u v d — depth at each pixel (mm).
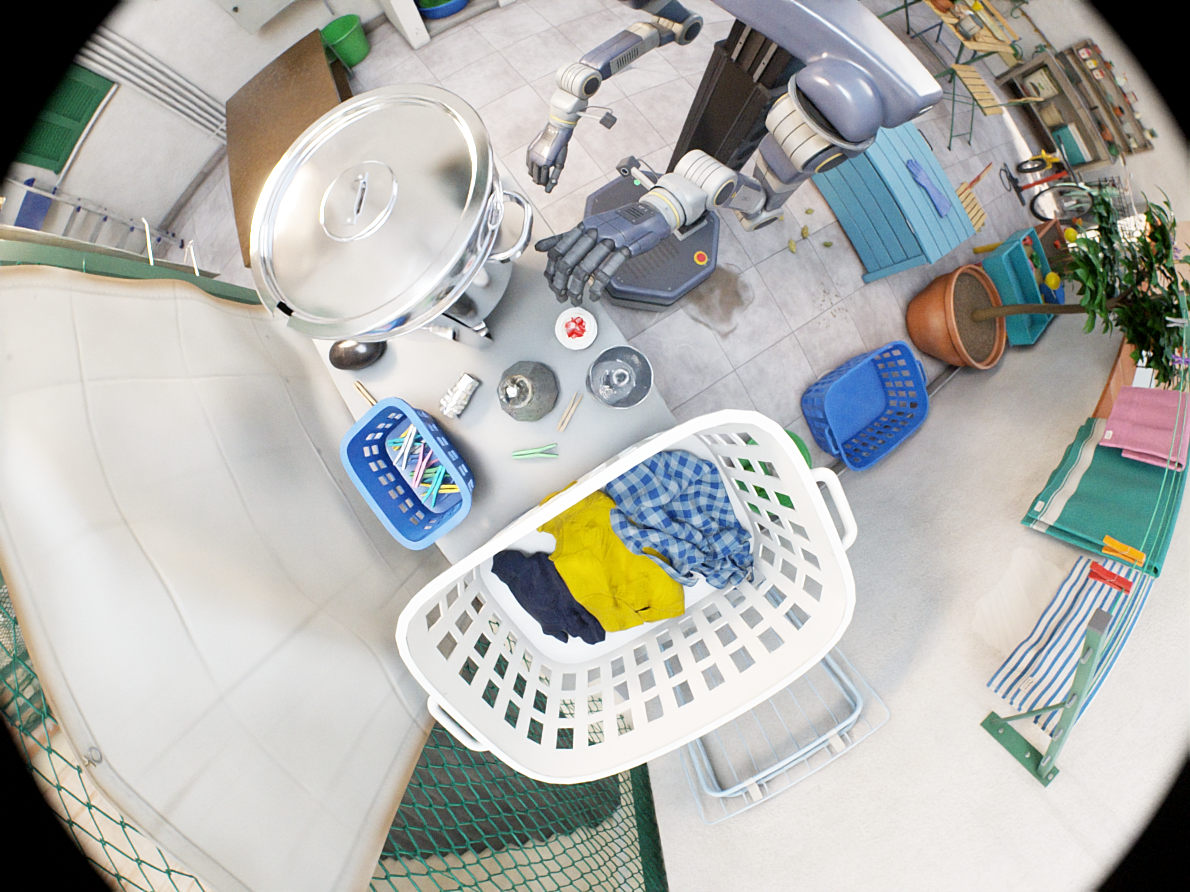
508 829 1572
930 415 1457
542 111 1387
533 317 635
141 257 338
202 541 306
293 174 265
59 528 105
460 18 1213
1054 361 976
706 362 1591
